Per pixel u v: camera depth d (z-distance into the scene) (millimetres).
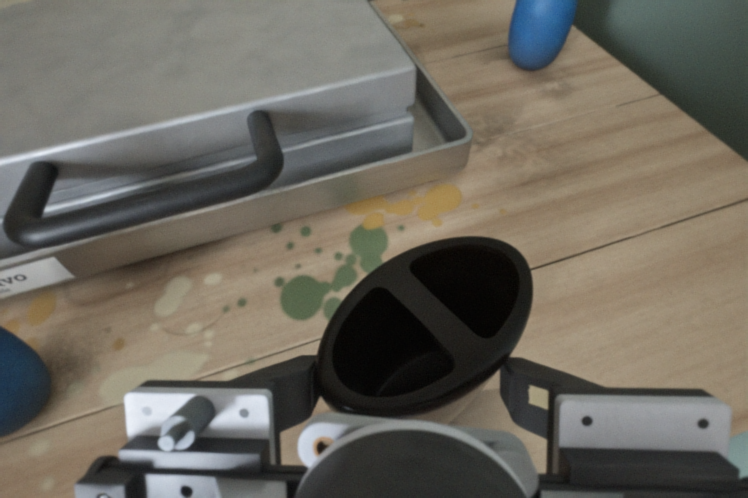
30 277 299
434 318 188
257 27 354
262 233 357
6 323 316
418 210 367
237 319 312
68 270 306
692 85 527
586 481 110
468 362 176
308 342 302
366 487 76
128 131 282
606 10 613
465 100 454
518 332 184
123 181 311
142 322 313
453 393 170
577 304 310
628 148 403
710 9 484
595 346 291
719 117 508
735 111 489
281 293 323
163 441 108
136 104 297
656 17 546
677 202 363
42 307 322
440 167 353
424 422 96
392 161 330
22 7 389
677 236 342
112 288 330
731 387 273
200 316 314
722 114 504
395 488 74
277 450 132
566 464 113
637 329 297
